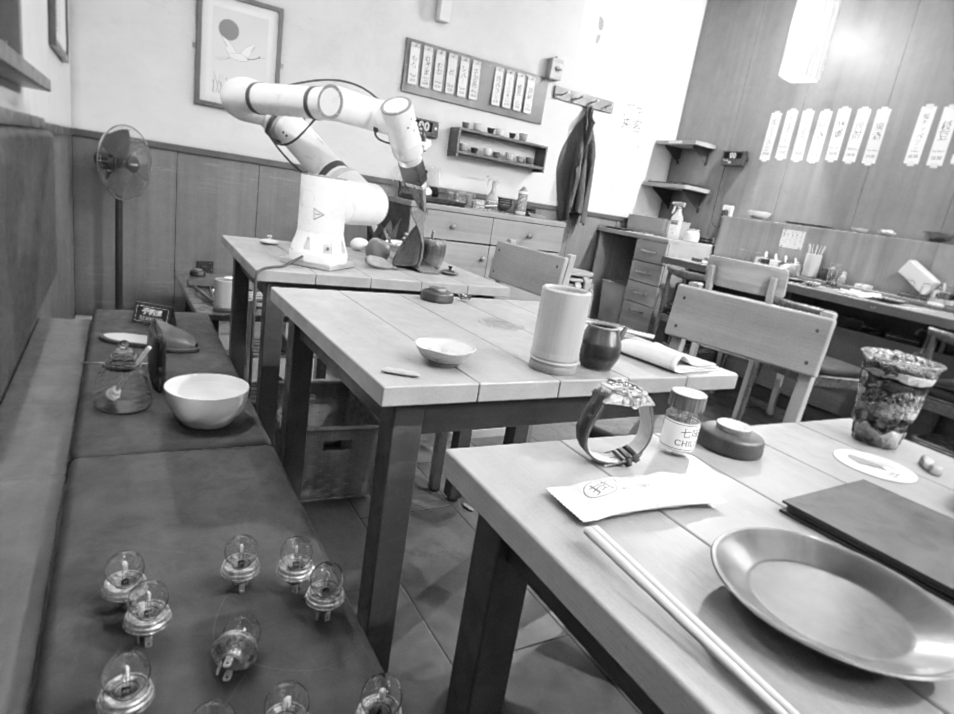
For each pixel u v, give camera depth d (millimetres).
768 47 4173
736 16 4390
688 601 414
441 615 1409
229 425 1183
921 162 3376
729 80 4440
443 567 1588
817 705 339
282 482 1003
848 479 685
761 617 375
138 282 3329
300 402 1260
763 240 4000
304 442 1292
